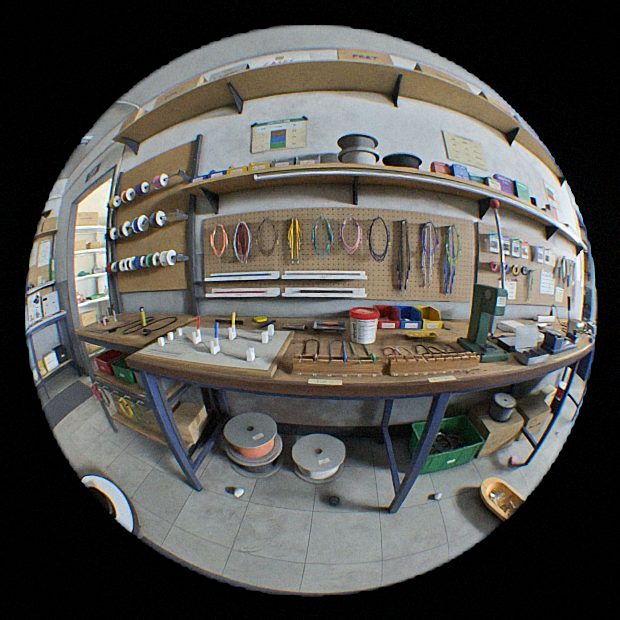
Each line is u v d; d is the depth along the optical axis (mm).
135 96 632
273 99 897
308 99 885
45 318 1073
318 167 801
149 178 1052
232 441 988
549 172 669
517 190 732
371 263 1072
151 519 502
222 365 600
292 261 1097
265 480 988
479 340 667
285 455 1194
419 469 629
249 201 1069
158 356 625
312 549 560
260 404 1348
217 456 1125
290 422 1359
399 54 621
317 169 810
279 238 1089
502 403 949
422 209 987
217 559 409
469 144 828
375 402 1262
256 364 615
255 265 1133
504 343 640
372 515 737
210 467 1025
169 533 466
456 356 575
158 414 695
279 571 409
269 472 1043
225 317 1184
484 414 1039
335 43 627
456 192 887
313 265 1104
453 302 1077
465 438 1049
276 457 1124
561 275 885
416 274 1058
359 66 590
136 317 1181
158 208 1097
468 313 1080
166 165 1025
